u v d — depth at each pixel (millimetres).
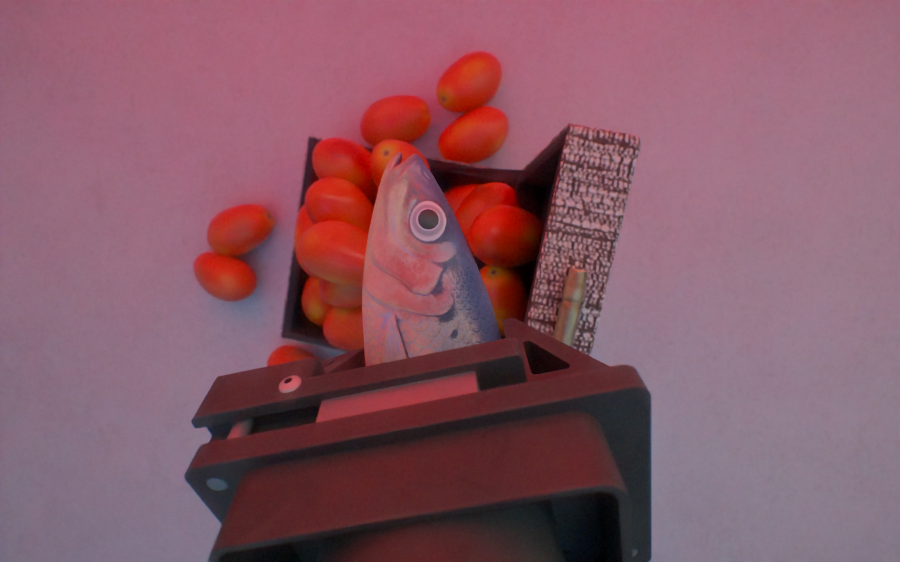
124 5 495
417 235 149
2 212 535
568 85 466
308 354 498
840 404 480
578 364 140
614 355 494
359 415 107
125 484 564
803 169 456
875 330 469
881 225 456
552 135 473
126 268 531
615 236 230
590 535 122
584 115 468
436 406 103
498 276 362
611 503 95
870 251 460
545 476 87
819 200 458
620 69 460
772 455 493
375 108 442
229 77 494
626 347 492
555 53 463
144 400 549
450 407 102
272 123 496
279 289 518
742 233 468
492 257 343
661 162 467
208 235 474
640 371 494
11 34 509
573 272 224
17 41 510
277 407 119
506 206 348
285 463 105
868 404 478
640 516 119
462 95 425
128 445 558
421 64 476
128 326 539
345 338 418
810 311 472
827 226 461
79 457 565
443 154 454
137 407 551
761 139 456
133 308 536
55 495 575
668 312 484
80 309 542
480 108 438
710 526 508
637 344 491
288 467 103
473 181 473
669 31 452
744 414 490
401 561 82
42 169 525
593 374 101
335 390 116
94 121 513
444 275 150
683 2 448
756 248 469
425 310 150
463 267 153
